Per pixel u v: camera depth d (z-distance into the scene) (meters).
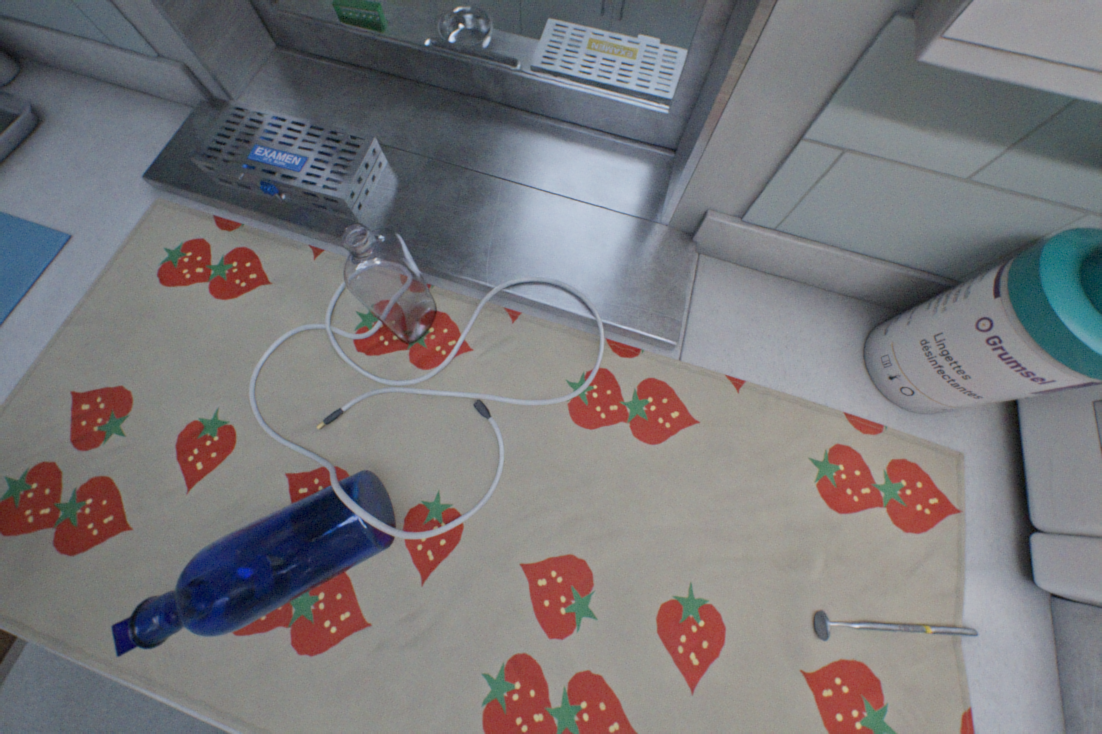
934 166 0.295
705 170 0.371
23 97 0.525
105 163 0.492
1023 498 0.377
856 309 0.440
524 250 0.436
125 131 0.509
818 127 0.297
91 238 0.456
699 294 0.443
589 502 0.370
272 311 0.429
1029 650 0.337
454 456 0.382
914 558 0.358
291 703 0.318
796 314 0.437
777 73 0.280
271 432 0.382
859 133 0.292
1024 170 0.278
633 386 0.407
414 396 0.401
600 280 0.425
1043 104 0.242
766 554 0.358
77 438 0.383
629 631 0.337
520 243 0.438
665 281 0.425
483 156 0.478
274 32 0.518
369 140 0.437
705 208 0.412
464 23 0.546
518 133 0.490
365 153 0.431
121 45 0.468
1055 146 0.260
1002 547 0.363
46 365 0.406
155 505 0.364
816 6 0.241
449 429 0.390
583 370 0.412
